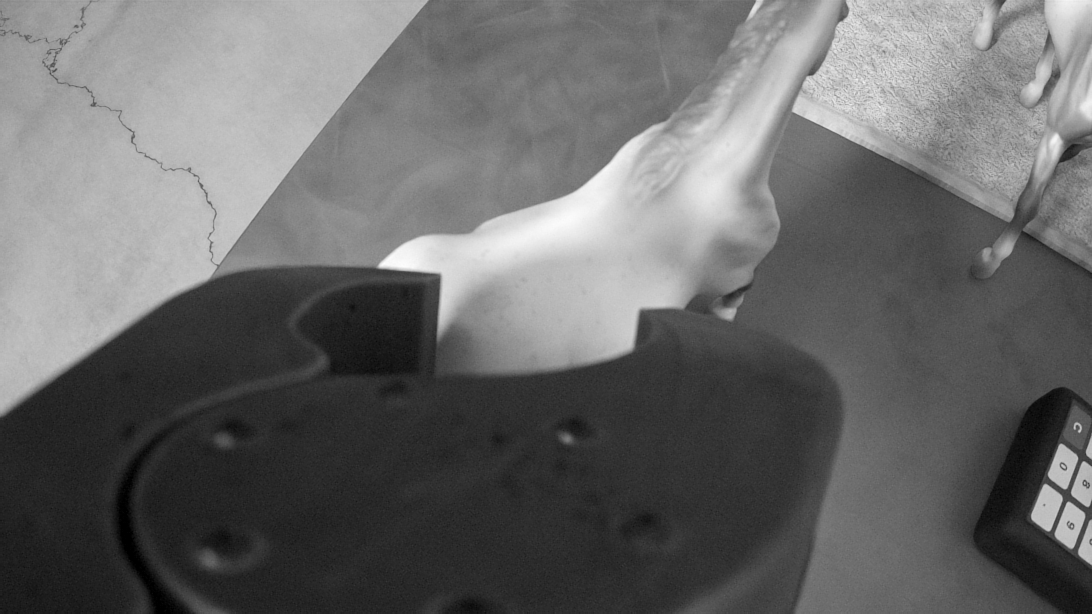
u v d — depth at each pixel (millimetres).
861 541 295
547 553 55
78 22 1375
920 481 306
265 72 1351
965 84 392
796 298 335
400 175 342
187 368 76
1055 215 364
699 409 82
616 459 70
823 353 325
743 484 68
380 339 125
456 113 358
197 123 1298
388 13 1427
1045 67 368
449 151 349
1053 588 276
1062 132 280
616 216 198
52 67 1328
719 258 215
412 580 50
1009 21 420
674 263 203
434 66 368
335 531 54
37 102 1293
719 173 200
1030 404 325
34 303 1141
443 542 55
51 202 1214
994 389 326
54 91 1306
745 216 211
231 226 1224
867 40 396
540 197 343
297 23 1403
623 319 196
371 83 361
